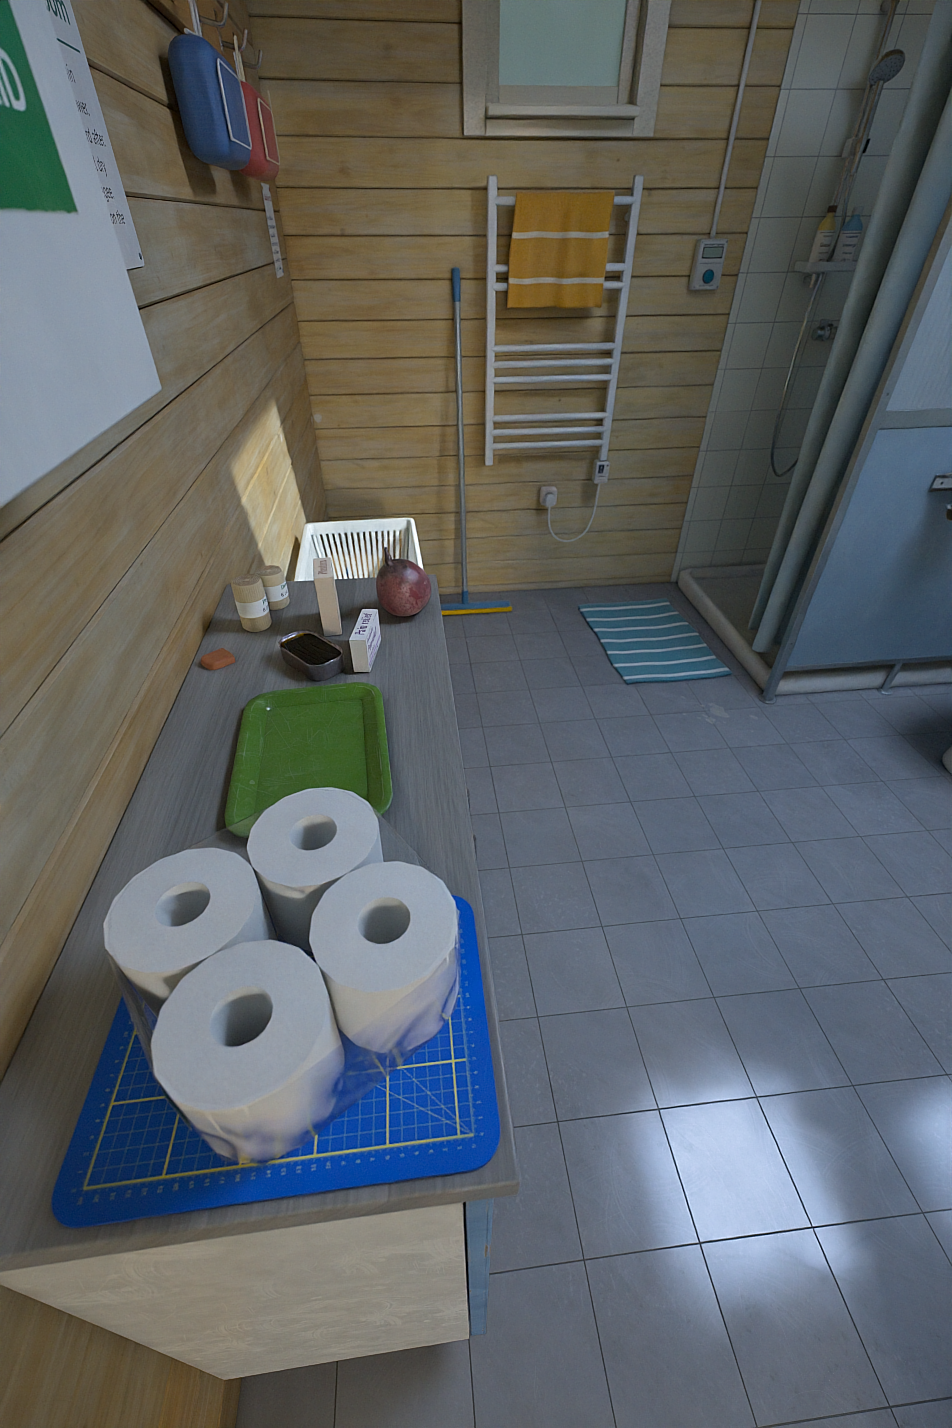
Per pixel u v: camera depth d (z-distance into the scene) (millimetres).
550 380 2287
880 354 1658
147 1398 654
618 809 1809
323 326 2173
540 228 2001
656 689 2278
